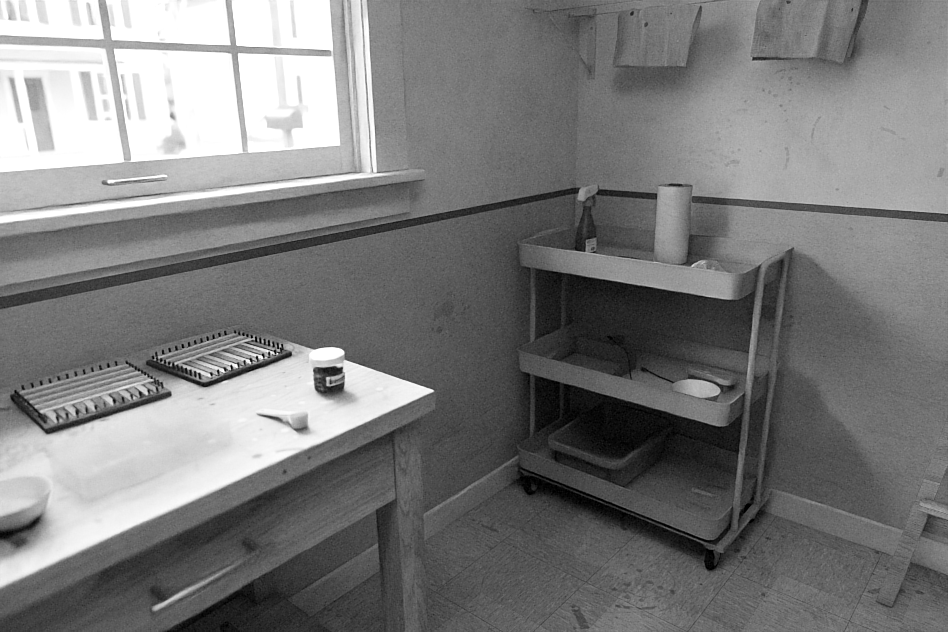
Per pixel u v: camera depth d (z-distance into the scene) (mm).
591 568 2047
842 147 1911
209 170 1500
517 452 2527
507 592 1955
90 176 1323
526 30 2136
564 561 2081
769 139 2030
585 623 1833
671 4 2123
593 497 2217
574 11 2200
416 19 1796
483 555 2117
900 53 1774
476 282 2174
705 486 2219
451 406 2191
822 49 1745
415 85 1835
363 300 1833
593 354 2351
